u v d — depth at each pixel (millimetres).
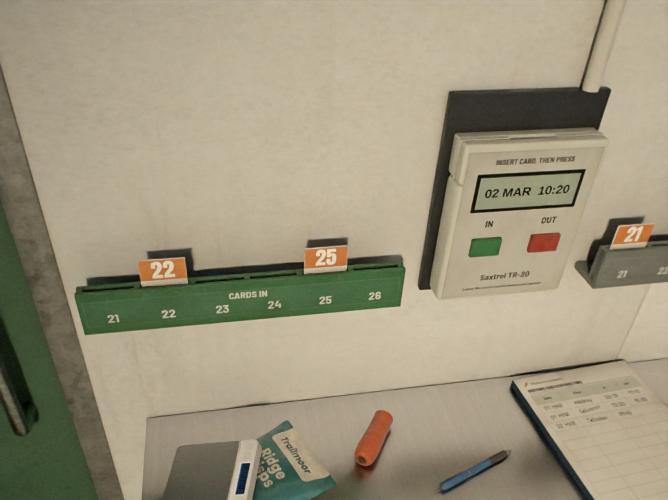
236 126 667
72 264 734
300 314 775
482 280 798
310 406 943
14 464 1015
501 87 697
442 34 647
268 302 753
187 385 892
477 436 908
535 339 972
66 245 717
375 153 718
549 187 726
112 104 628
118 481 991
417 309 884
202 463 794
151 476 832
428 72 670
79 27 579
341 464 859
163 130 655
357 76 658
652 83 729
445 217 750
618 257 817
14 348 870
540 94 694
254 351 875
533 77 696
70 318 777
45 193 673
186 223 728
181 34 600
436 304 885
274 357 890
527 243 773
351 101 674
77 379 841
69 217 696
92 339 808
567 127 727
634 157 791
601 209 834
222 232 745
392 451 880
